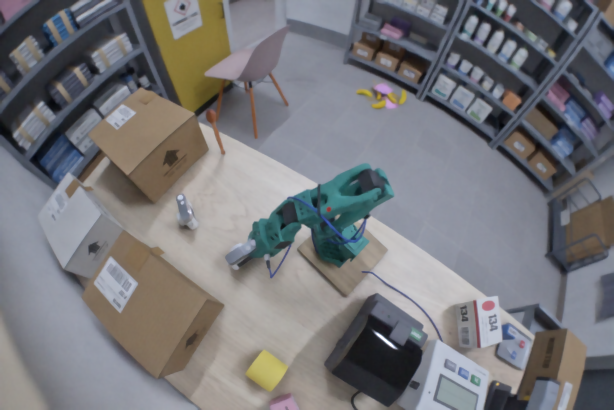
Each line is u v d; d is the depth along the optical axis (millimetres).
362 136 1824
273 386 407
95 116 1016
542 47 820
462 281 547
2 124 591
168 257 535
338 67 2156
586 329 978
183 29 1095
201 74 1522
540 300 1446
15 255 300
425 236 1569
